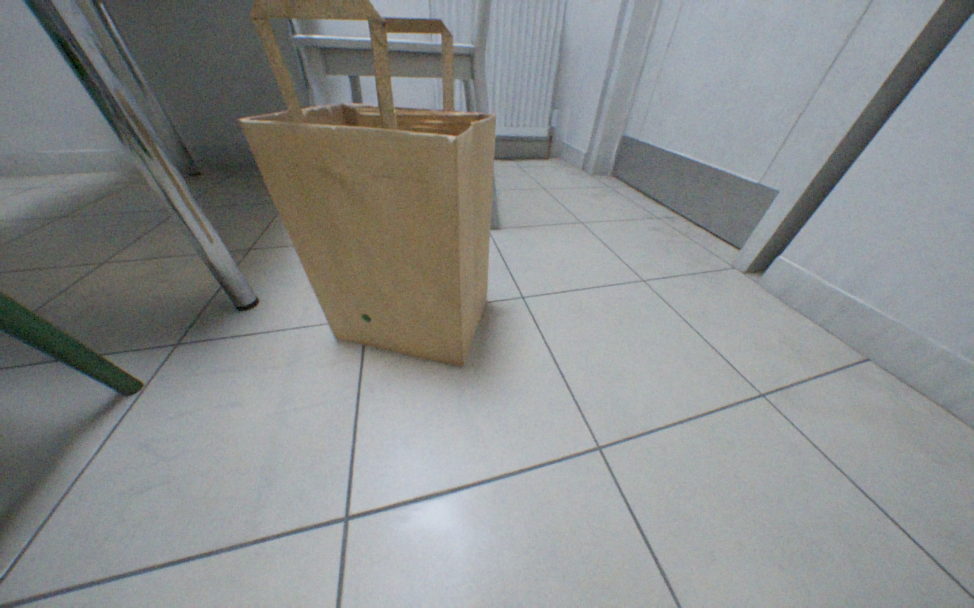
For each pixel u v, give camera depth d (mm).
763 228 704
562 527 313
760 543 307
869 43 552
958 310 438
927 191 453
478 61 600
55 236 721
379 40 221
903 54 456
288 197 335
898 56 461
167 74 1011
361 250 365
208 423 375
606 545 302
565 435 397
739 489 350
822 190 630
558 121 1518
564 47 1305
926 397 474
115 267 630
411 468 352
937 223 448
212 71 1042
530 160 1551
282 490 323
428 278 370
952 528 323
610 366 495
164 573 261
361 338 491
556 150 1608
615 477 357
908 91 509
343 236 357
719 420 424
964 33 399
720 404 446
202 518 296
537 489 342
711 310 631
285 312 551
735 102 817
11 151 1014
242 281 524
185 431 365
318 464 348
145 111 1056
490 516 318
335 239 363
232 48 1019
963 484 363
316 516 306
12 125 973
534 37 1176
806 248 624
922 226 463
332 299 440
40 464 321
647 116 1142
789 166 714
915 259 475
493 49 1164
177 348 467
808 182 605
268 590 258
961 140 415
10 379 401
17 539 269
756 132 776
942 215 442
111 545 272
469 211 350
